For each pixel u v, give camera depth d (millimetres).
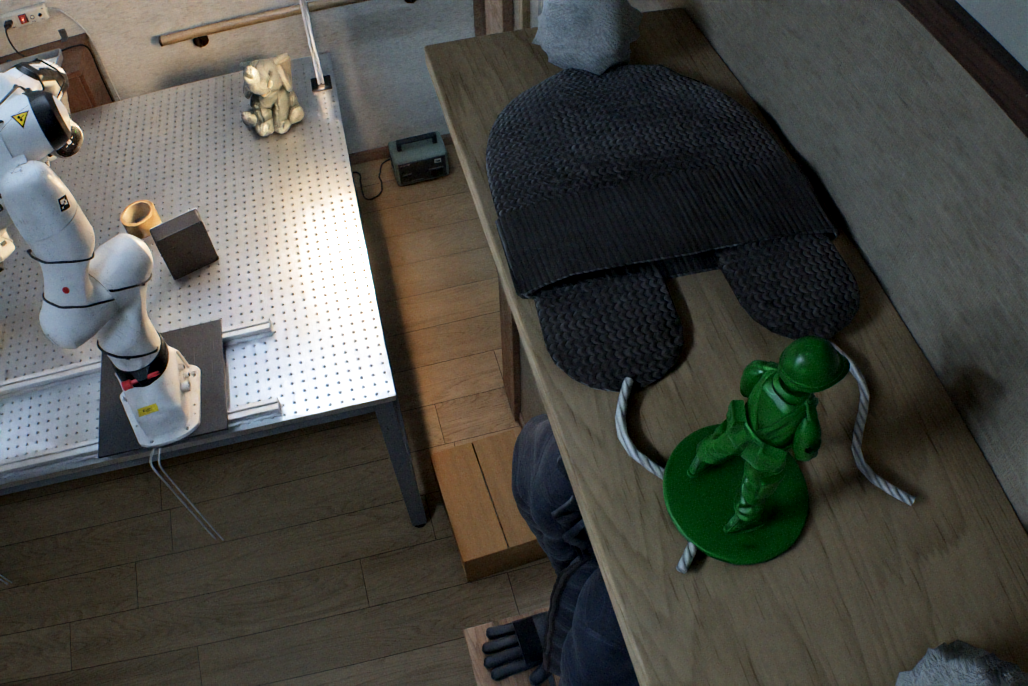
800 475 424
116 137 2197
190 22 2461
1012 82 319
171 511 2332
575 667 894
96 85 2402
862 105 475
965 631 374
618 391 458
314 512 2336
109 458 1602
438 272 2851
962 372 441
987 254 397
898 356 472
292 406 1675
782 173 523
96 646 2085
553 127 555
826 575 396
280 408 1659
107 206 2031
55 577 2199
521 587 2207
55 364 1740
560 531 987
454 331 2705
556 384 463
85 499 2349
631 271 506
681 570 394
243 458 2437
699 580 396
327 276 1875
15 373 1726
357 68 2818
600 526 414
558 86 583
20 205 1143
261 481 2392
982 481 423
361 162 3179
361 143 3109
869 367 468
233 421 1631
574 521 872
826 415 450
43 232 1189
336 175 2074
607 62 588
